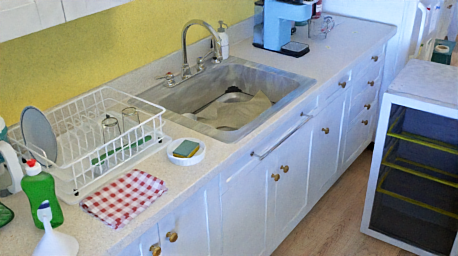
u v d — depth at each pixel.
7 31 1.095
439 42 4.176
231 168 1.649
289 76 2.035
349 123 2.528
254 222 1.946
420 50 2.869
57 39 1.571
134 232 1.242
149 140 1.608
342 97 2.316
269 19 2.209
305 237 2.440
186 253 1.584
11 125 1.526
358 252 2.343
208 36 2.212
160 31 1.955
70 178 1.430
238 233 1.856
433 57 4.028
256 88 2.160
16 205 1.330
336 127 2.404
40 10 1.146
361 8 2.706
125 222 1.245
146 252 1.382
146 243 1.368
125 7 1.765
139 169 1.468
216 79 2.137
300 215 2.347
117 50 1.798
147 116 1.760
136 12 1.816
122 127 1.688
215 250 1.730
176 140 1.557
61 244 1.137
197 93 2.051
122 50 1.818
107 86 1.700
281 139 1.795
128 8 1.778
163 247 1.446
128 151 1.552
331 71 2.077
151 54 1.954
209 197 1.577
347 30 2.533
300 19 2.119
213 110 2.101
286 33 2.277
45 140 1.407
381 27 2.564
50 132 1.375
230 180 1.654
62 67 1.621
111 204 1.304
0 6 1.072
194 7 2.081
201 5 2.115
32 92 1.557
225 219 1.714
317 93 1.947
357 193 2.740
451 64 4.311
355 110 2.567
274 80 2.078
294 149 2.048
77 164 1.493
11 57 1.459
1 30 1.083
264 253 2.119
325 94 2.125
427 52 3.003
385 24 2.659
